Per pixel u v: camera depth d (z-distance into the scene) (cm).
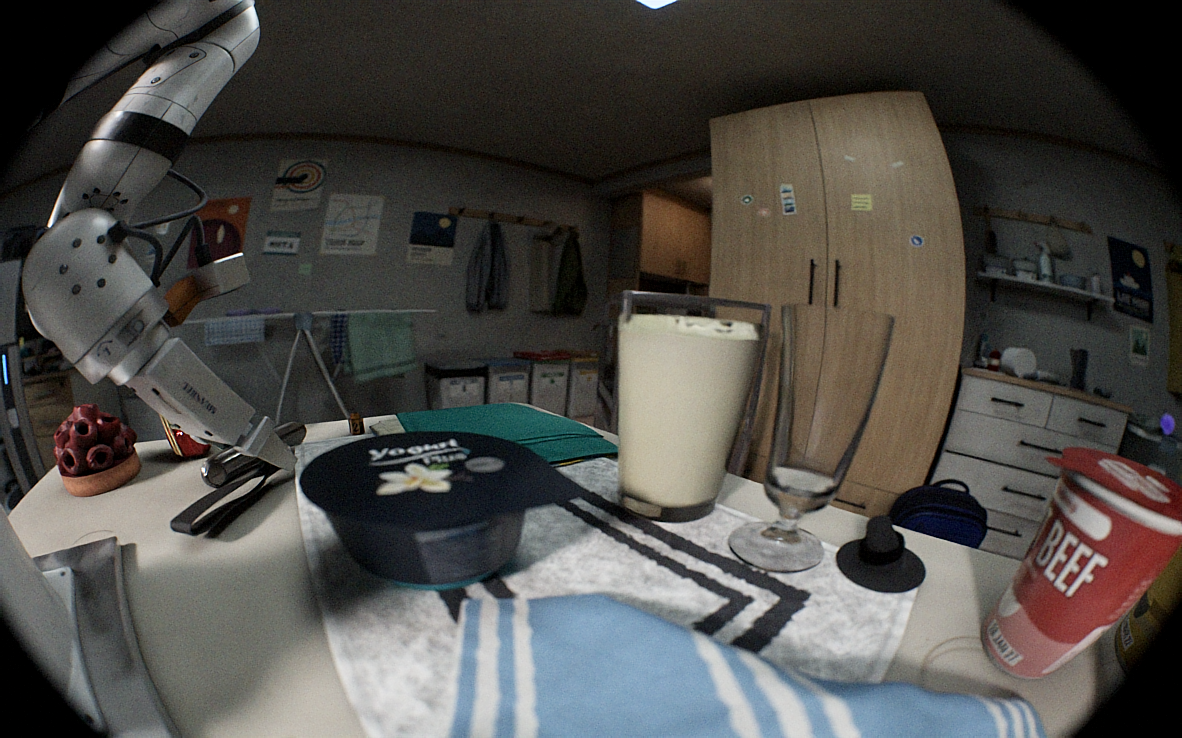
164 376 12.2
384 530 11.1
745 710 6.3
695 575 16.0
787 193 115.9
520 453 17.9
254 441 18.4
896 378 101.0
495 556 14.0
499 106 144.8
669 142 188.0
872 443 109.2
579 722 7.1
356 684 7.4
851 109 81.2
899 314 96.8
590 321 313.4
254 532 15.5
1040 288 75.0
